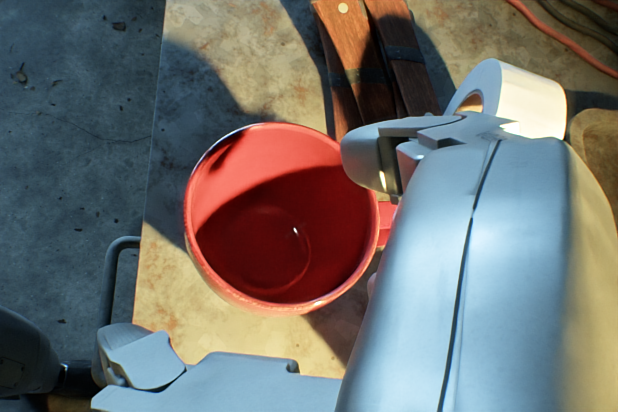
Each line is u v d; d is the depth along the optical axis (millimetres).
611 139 446
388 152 180
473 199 92
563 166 96
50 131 1305
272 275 350
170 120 390
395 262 88
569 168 95
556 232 79
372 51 398
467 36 466
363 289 376
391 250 92
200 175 288
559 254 76
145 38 1434
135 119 1356
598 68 478
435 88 442
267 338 353
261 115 405
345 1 399
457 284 78
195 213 310
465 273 79
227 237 351
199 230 322
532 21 481
